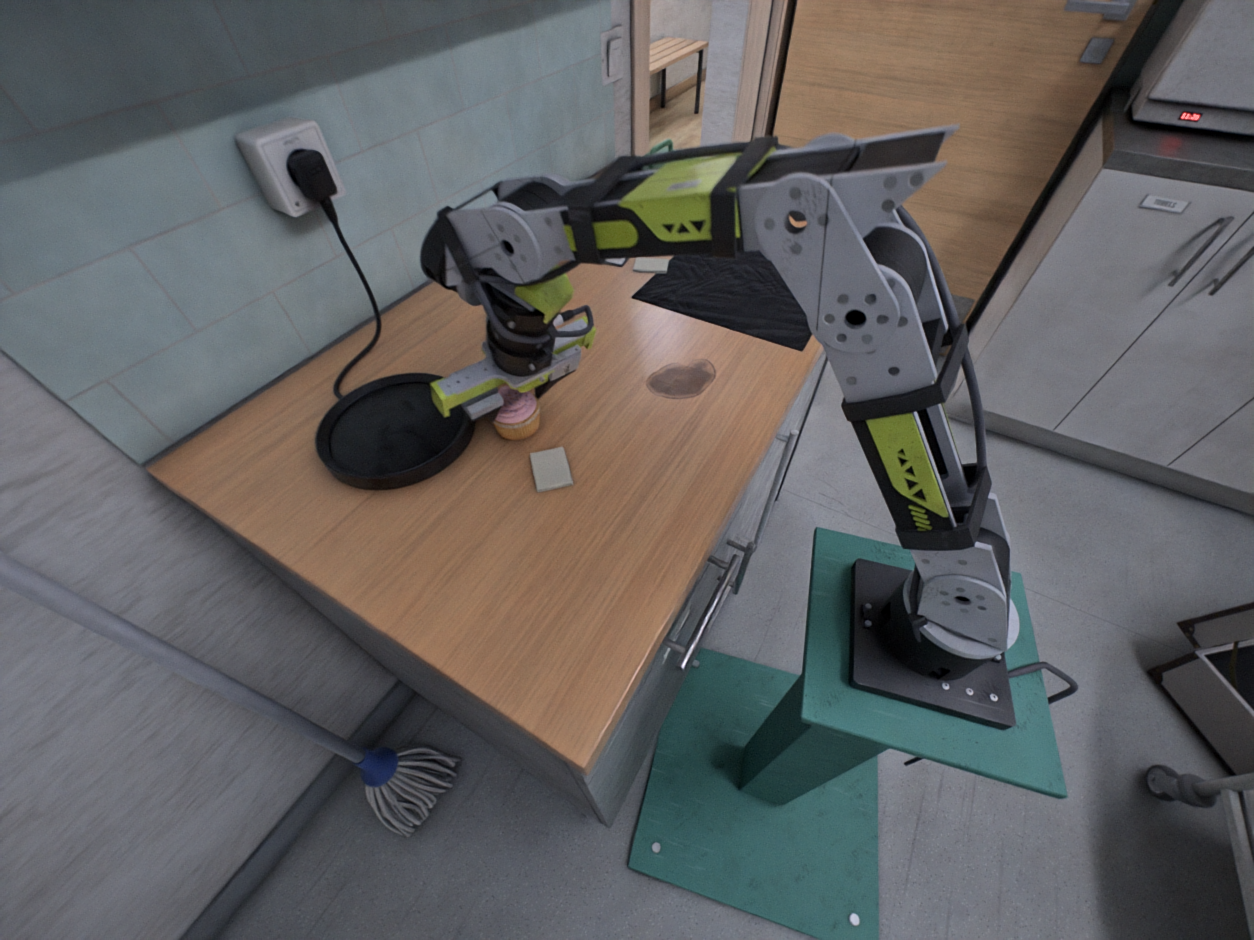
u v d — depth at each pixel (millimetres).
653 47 3787
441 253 418
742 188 268
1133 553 1541
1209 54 1141
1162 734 1225
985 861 1075
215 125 531
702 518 538
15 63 409
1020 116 1537
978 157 1650
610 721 414
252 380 663
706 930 1010
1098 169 1245
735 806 1131
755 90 1839
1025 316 1511
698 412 641
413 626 465
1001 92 1522
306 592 720
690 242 299
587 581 493
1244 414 1405
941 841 1097
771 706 1262
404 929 1015
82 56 437
